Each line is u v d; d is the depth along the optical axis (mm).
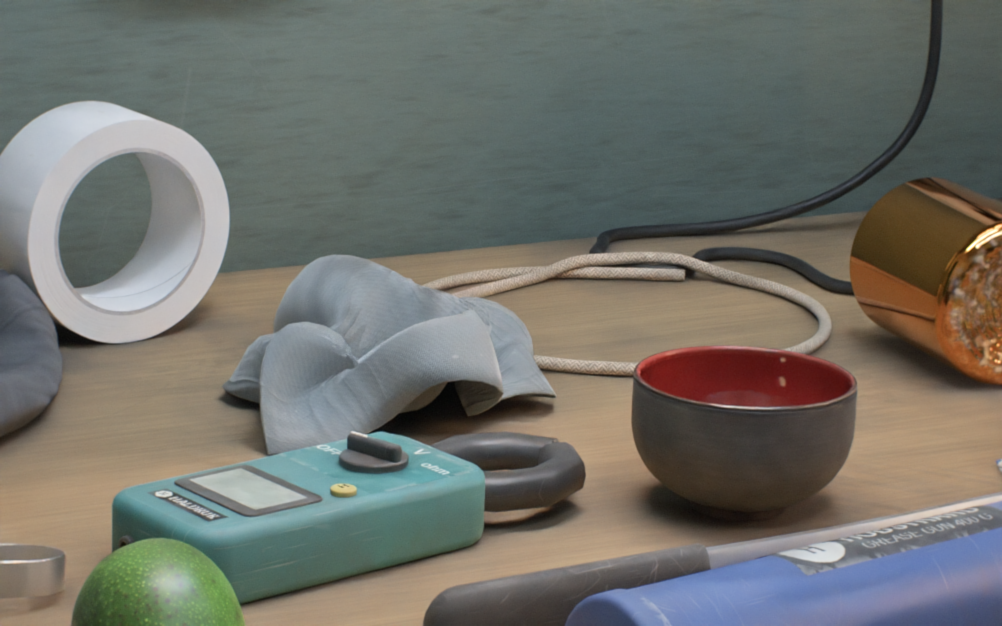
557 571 1053
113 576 954
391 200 1598
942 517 1038
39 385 1283
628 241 1647
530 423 1314
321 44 1555
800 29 1699
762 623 962
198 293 1430
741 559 1085
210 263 1430
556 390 1364
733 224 1667
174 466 1238
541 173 1639
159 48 1511
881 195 1757
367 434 1189
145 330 1418
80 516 1173
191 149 1409
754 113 1698
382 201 1596
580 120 1643
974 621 1015
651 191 1677
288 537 1090
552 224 1651
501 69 1611
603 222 1667
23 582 1067
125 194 1522
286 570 1093
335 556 1107
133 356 1392
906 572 1002
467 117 1608
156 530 1086
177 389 1344
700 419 1162
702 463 1166
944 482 1255
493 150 1621
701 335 1464
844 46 1717
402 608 1089
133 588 948
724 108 1687
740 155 1701
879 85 1736
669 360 1229
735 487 1168
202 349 1408
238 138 1545
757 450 1160
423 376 1269
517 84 1618
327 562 1105
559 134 1639
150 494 1109
